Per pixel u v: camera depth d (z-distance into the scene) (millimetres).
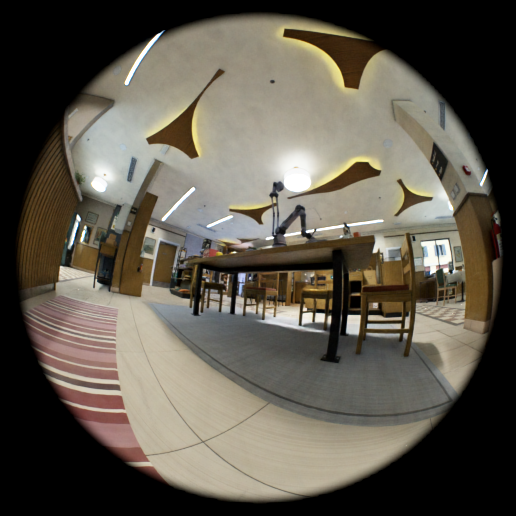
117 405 122
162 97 961
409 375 278
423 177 1546
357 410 233
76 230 2299
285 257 1167
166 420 178
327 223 4825
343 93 893
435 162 515
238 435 194
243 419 268
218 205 4360
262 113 1525
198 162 2585
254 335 1235
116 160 1907
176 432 147
